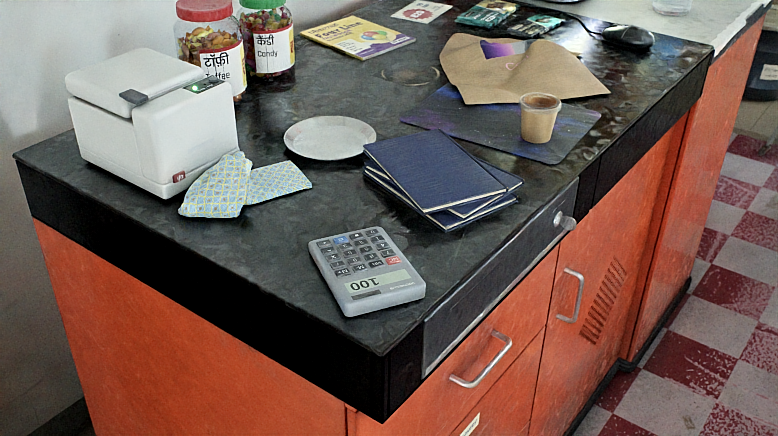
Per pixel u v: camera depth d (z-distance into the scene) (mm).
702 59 1540
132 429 1381
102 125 1065
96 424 1488
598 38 1598
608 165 1255
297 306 881
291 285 911
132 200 1062
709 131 1855
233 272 933
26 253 1602
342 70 1445
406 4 1765
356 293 870
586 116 1290
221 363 1058
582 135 1232
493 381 1286
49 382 1770
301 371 940
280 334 931
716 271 2475
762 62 3448
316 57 1496
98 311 1238
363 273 903
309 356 913
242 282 933
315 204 1059
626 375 2086
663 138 1657
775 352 2167
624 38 1543
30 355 1700
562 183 1112
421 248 976
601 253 1567
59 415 1829
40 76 1491
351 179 1115
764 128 3319
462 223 1019
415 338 875
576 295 1523
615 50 1543
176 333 1102
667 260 1989
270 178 1098
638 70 1459
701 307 2326
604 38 1577
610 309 1814
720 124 1938
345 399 907
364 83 1397
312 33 1586
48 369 1755
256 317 948
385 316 867
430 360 933
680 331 2235
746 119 3390
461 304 951
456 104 1323
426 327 889
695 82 1546
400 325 855
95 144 1101
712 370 2105
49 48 1487
